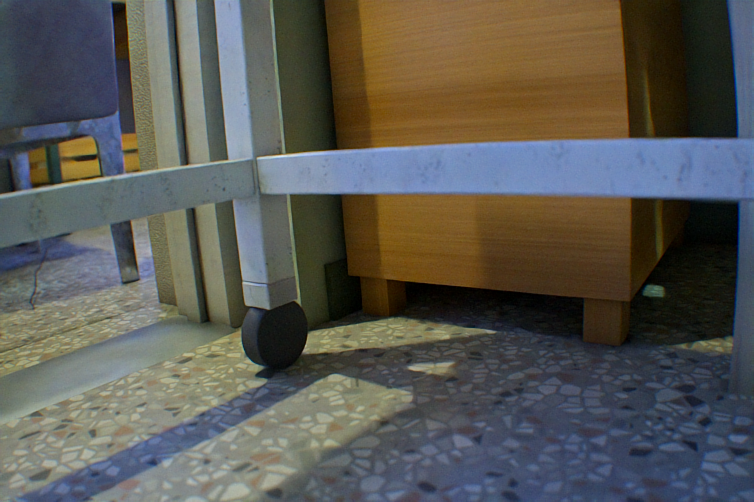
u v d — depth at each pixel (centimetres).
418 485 36.2
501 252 59.7
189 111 67.9
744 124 37.4
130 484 37.9
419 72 60.9
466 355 57.3
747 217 38.7
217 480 38.3
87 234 175.3
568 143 34.6
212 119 67.2
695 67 89.3
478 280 62.0
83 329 75.4
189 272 72.2
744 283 39.8
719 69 86.9
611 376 48.6
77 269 118.8
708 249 89.4
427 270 65.6
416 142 63.0
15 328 77.7
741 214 39.0
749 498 28.9
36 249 147.2
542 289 57.7
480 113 57.8
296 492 36.5
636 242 53.5
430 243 64.7
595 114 50.9
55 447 43.1
